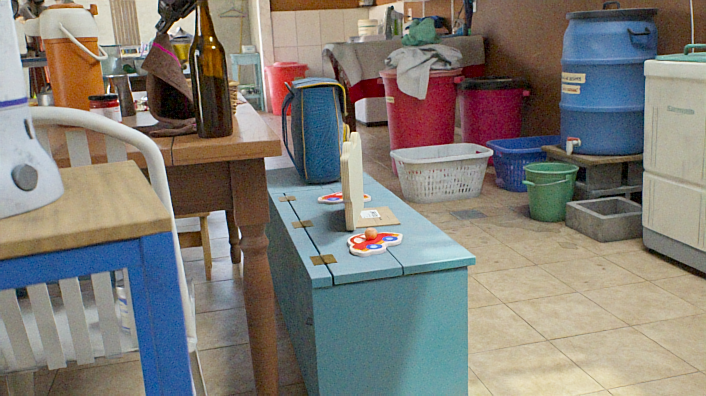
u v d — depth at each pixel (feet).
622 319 6.860
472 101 14.517
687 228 7.898
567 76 10.562
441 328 4.751
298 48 27.421
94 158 3.727
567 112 10.679
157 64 4.302
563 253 8.929
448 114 13.593
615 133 10.220
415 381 4.804
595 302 7.310
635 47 9.884
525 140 13.177
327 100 6.942
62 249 1.924
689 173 7.736
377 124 22.569
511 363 6.078
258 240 4.282
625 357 6.082
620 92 10.044
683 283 7.715
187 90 4.405
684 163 7.795
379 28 26.464
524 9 14.837
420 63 13.165
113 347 3.650
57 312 4.353
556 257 8.789
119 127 3.151
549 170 10.850
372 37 21.275
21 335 3.458
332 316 4.511
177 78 4.352
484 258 8.890
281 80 25.949
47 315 3.438
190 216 8.295
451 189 11.899
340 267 4.570
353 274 4.457
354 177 5.446
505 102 14.315
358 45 15.988
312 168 7.058
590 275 8.104
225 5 30.959
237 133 4.278
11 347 3.851
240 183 4.131
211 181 4.161
